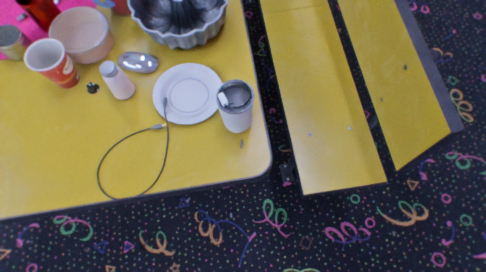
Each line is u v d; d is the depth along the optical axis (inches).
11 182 30.18
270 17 51.36
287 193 58.56
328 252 54.70
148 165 30.50
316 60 48.14
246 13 74.47
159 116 32.42
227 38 35.88
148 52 35.37
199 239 55.92
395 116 34.48
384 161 60.47
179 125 32.00
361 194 58.25
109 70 29.45
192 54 35.17
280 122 63.96
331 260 54.23
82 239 56.40
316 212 57.20
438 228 55.80
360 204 57.58
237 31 36.21
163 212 57.80
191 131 31.73
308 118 44.59
